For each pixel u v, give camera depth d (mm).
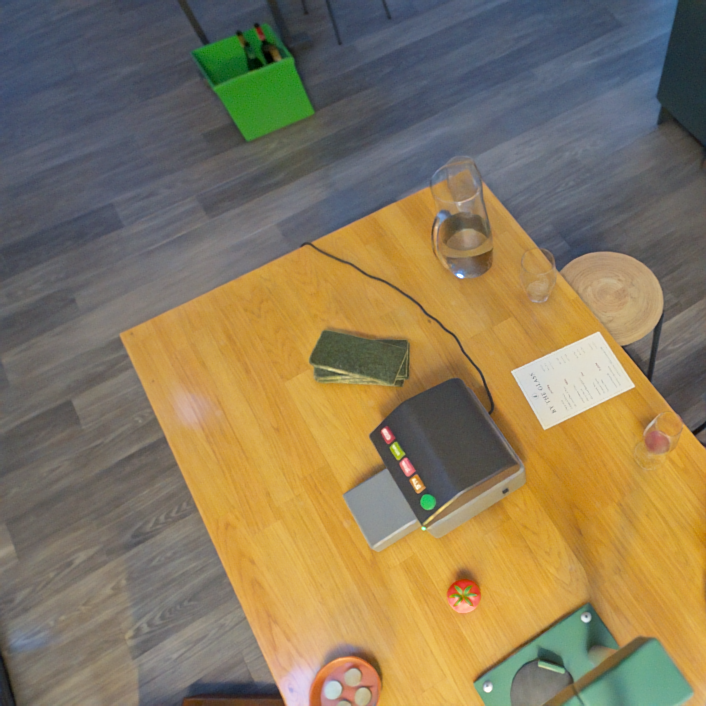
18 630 1729
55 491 1894
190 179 2415
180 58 2696
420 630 842
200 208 2356
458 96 2619
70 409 2007
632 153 2492
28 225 2313
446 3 2870
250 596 858
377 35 2774
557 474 935
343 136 2518
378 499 865
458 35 2779
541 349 1023
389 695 808
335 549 886
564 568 878
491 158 2474
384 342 999
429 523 779
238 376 999
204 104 2584
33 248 2270
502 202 2379
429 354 1018
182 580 1787
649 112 2589
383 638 837
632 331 1353
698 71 2186
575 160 2473
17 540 1832
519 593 863
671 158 2482
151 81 2636
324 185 2409
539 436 960
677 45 2207
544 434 961
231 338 1028
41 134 2503
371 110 2581
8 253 2259
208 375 999
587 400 984
